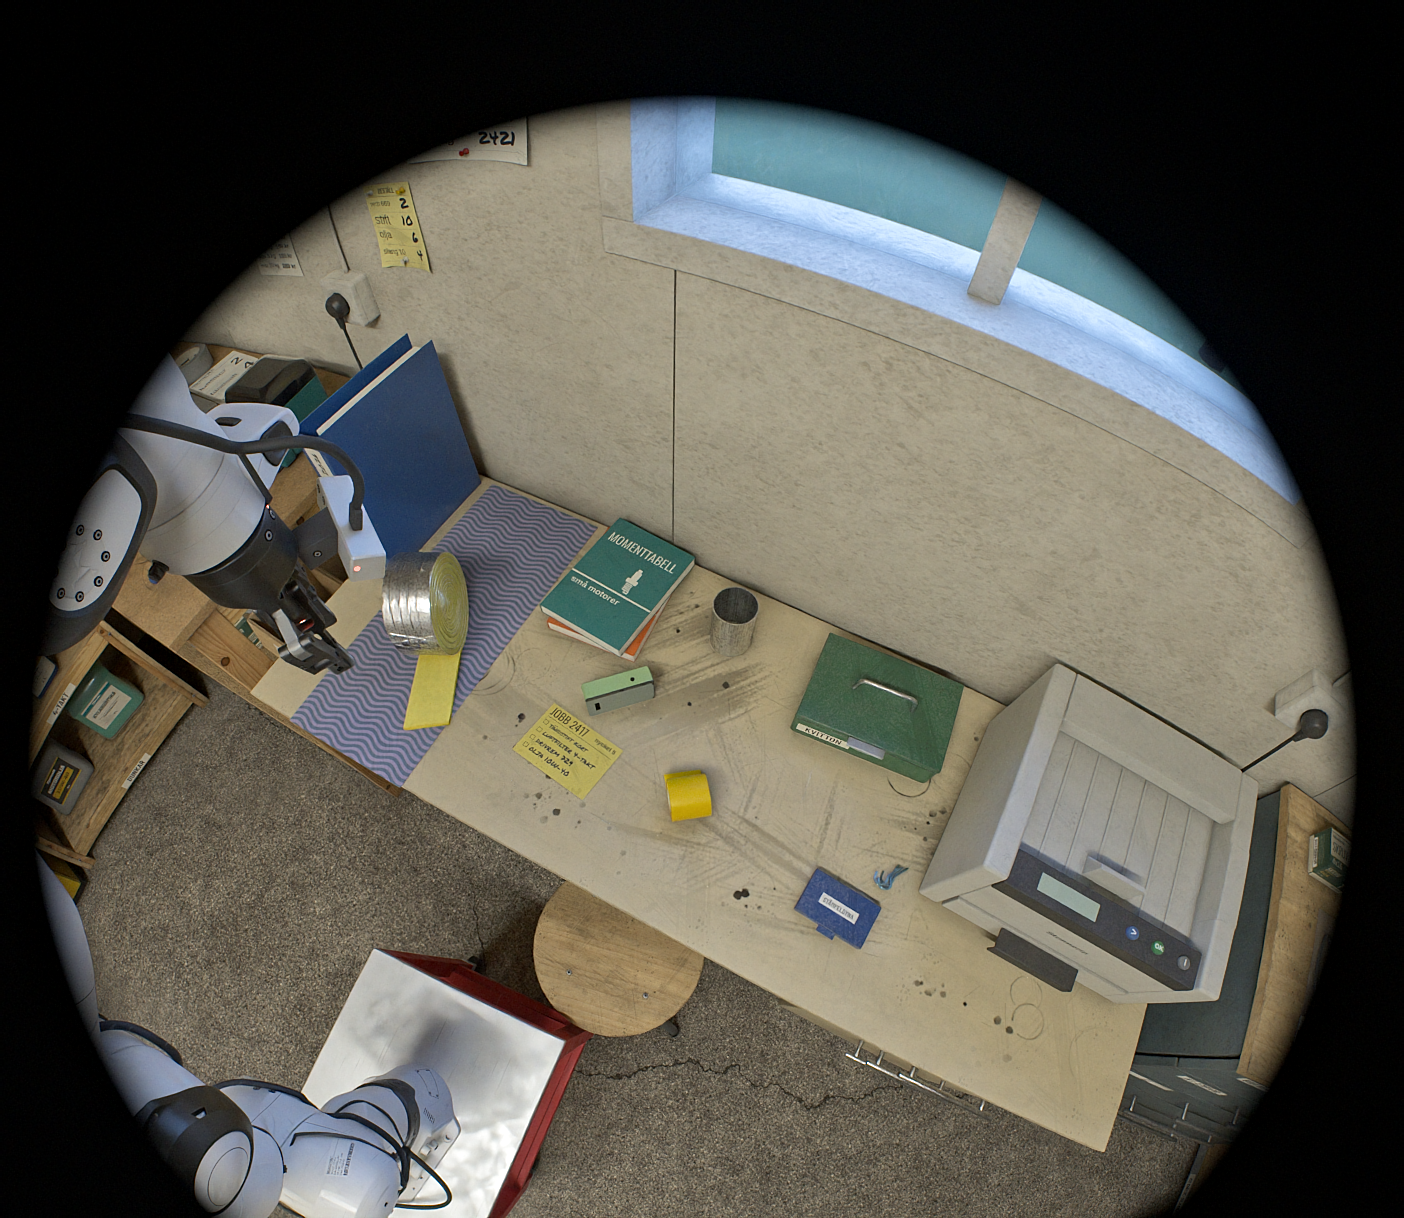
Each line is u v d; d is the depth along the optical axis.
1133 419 0.528
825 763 0.941
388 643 0.996
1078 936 0.691
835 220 0.619
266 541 0.346
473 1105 0.899
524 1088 0.913
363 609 1.023
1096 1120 0.748
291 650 0.389
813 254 0.579
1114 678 0.836
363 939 1.513
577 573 1.014
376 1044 0.926
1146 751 0.740
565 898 1.108
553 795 0.905
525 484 1.142
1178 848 0.734
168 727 1.651
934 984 0.818
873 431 0.704
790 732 0.960
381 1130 0.629
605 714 0.961
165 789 1.642
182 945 1.474
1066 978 0.764
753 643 1.022
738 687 0.988
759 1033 1.467
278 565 0.363
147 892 1.522
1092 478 0.610
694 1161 1.349
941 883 0.786
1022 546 0.736
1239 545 0.568
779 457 0.809
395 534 0.999
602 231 0.624
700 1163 1.348
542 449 1.027
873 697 0.918
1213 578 0.621
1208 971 0.629
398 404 0.862
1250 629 0.642
